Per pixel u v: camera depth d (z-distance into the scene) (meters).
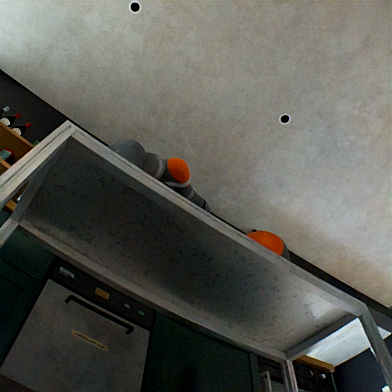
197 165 2.933
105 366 0.777
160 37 2.545
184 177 1.529
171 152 2.911
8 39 2.676
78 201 0.875
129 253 0.930
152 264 0.937
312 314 0.971
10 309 0.755
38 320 0.782
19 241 0.957
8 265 0.860
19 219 0.881
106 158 0.773
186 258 0.914
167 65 2.622
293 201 2.978
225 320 1.014
